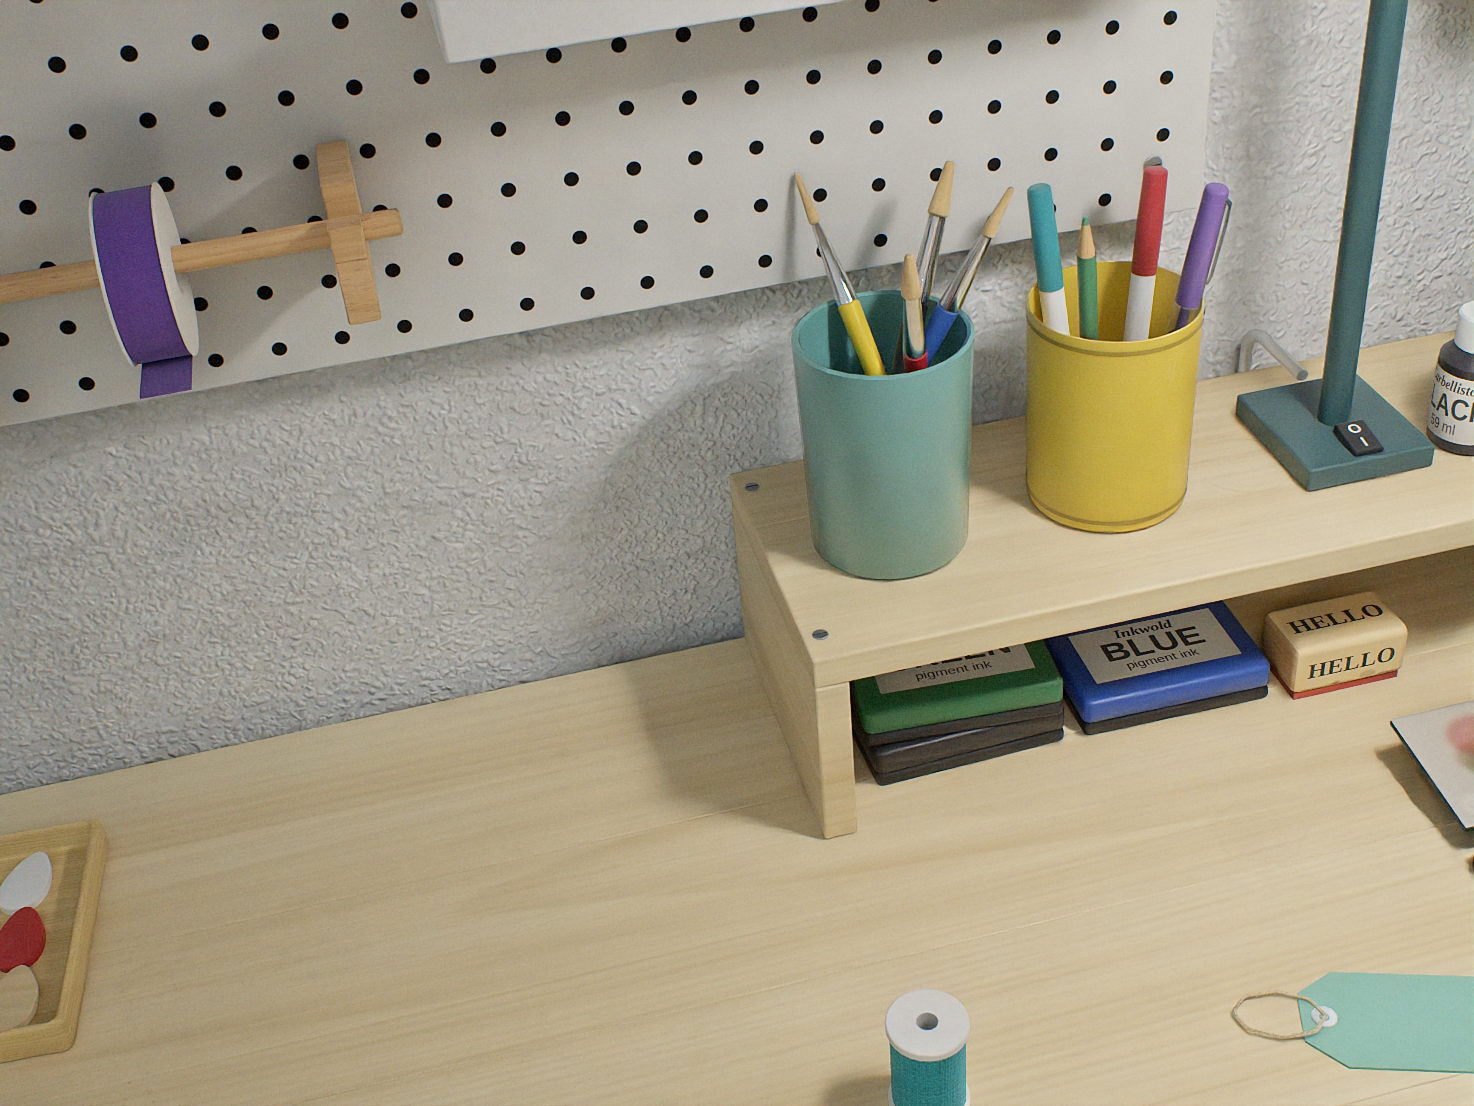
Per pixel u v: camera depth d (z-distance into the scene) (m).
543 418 0.813
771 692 0.834
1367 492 0.776
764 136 0.721
